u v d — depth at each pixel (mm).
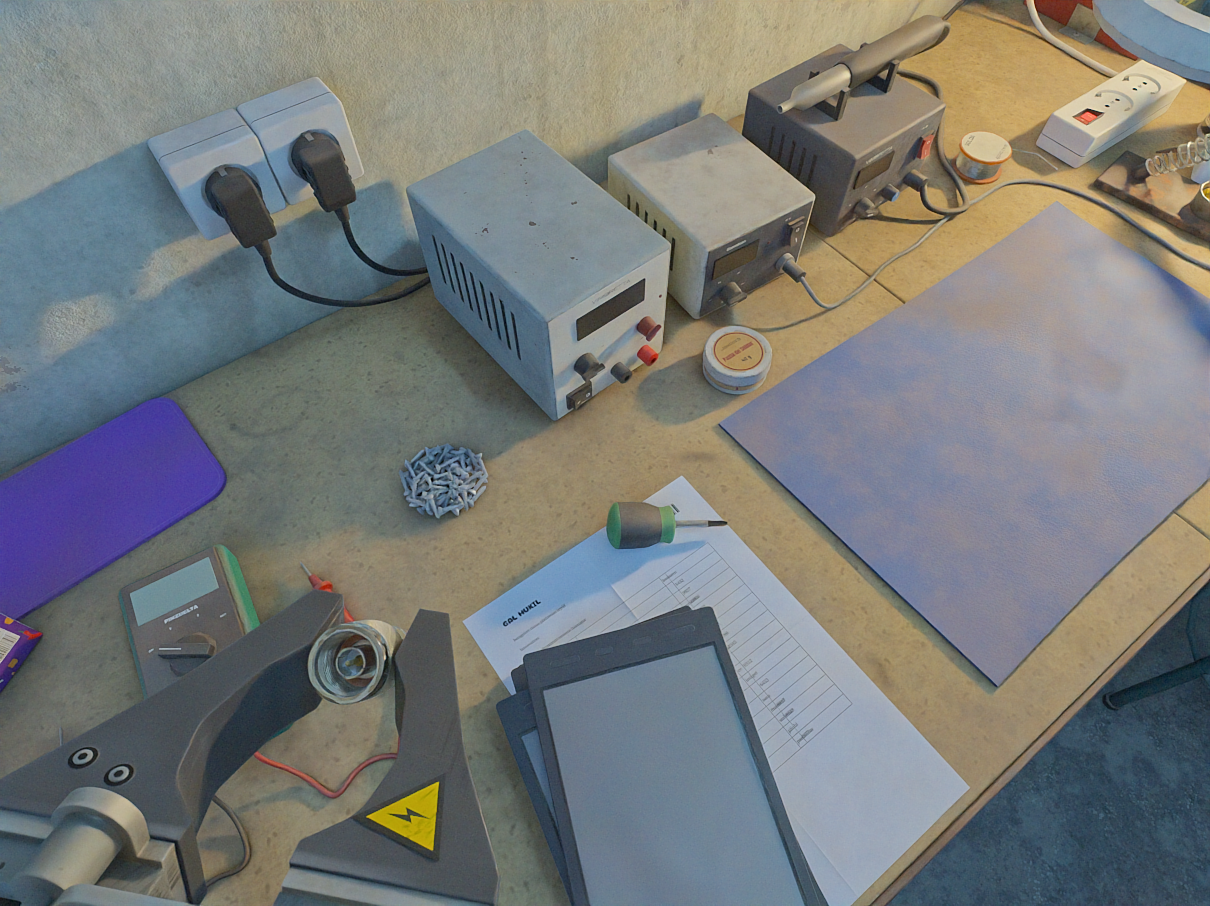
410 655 200
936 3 978
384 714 522
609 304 572
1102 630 550
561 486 618
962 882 1178
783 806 459
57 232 530
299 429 649
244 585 560
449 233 588
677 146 702
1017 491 609
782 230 673
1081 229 772
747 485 617
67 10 449
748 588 569
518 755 484
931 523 594
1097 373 672
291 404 664
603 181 822
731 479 620
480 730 516
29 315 558
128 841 144
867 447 632
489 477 623
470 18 606
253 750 196
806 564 580
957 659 540
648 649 512
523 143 642
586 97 734
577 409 659
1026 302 719
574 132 756
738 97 870
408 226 712
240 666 189
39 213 515
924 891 1172
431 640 206
